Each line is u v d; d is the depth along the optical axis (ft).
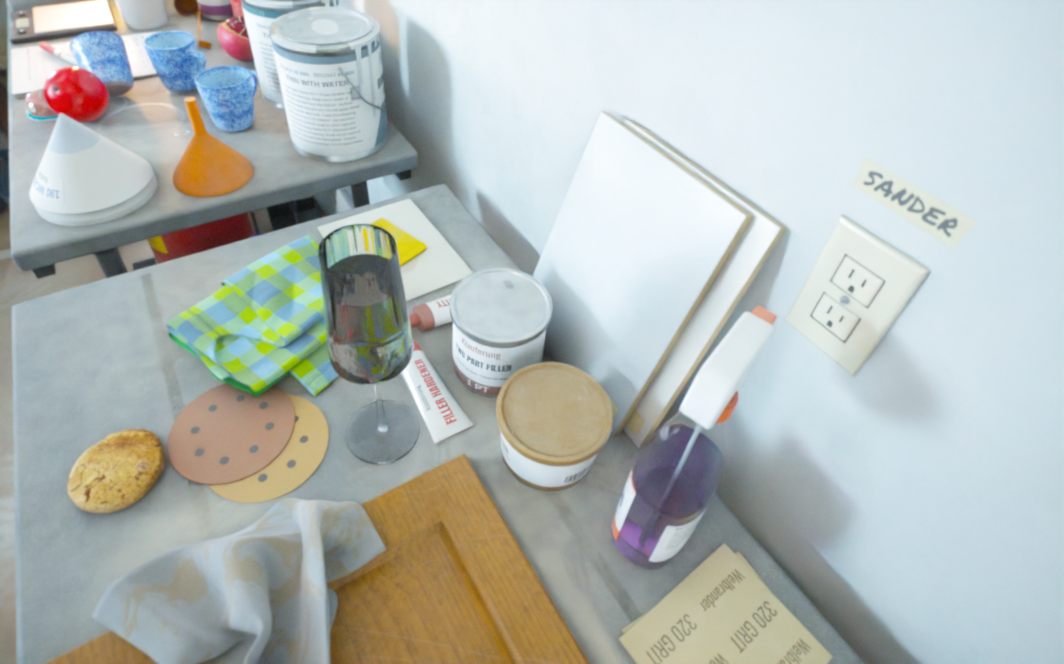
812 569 1.970
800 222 1.601
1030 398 1.254
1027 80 1.095
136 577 1.558
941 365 1.394
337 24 3.123
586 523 1.899
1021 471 1.314
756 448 2.022
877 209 1.410
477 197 3.348
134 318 2.404
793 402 1.818
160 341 2.326
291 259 2.553
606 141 2.044
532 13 2.356
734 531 1.910
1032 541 1.340
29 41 4.166
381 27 3.809
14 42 4.125
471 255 2.810
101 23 4.337
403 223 2.934
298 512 1.737
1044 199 1.128
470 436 2.103
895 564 1.679
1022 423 1.282
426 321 2.385
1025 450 1.294
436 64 3.270
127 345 2.304
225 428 2.059
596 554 1.829
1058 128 1.078
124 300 2.472
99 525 1.804
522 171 2.817
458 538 1.770
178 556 1.652
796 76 1.482
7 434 4.841
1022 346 1.236
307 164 3.282
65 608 1.637
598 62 2.107
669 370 1.958
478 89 2.941
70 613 1.629
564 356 2.301
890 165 1.353
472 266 2.755
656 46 1.849
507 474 2.006
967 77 1.173
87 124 3.444
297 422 2.098
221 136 3.437
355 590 1.673
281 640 1.544
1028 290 1.196
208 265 2.654
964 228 1.259
